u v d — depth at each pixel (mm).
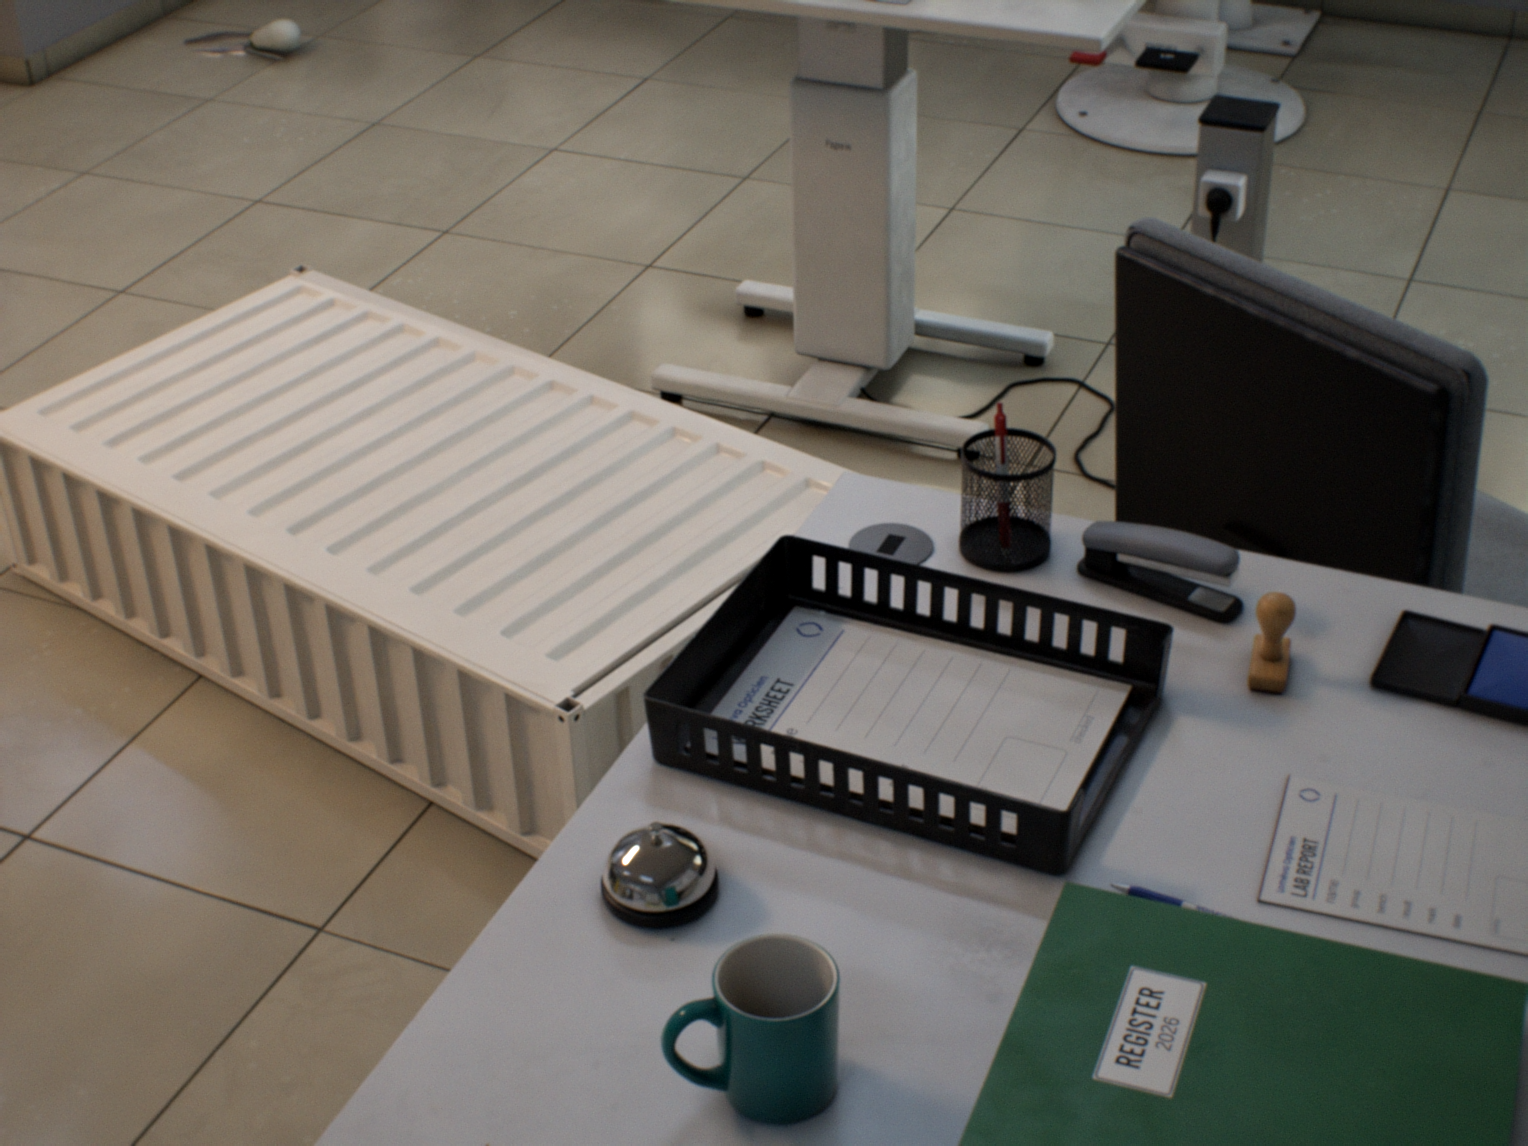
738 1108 1372
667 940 1514
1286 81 4919
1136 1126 1309
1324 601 1842
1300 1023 1382
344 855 2747
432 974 2562
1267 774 1649
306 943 2612
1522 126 4665
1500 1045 1360
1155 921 1469
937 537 1943
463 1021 1453
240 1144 2345
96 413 3194
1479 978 1414
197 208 4481
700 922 1529
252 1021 2503
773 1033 1318
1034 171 4517
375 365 3292
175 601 3034
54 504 3167
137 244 4339
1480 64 4986
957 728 1690
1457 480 1955
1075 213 4333
